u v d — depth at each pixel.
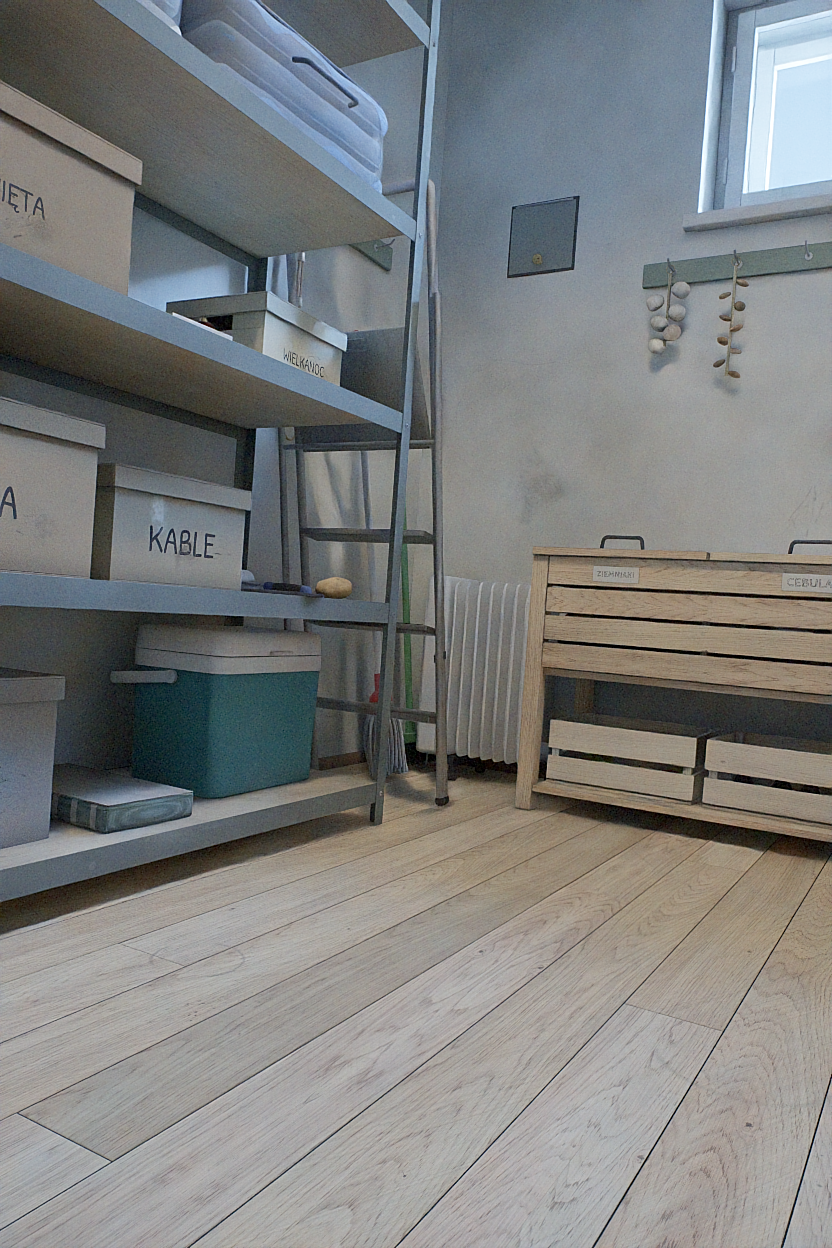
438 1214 0.790
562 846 2.106
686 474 2.793
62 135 1.383
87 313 1.499
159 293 2.168
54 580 1.359
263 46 1.768
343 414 2.151
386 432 2.337
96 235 1.454
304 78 1.868
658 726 2.669
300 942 1.398
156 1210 0.769
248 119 1.714
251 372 1.695
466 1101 0.976
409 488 3.199
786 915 1.706
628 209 2.898
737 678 2.216
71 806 1.593
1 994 1.149
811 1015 1.263
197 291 2.272
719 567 2.242
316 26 2.136
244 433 2.419
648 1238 0.779
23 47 1.535
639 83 2.888
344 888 1.679
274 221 2.168
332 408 2.094
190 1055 1.032
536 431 3.038
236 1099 0.948
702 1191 0.849
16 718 1.428
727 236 2.746
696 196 2.794
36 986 1.179
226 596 1.680
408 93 3.017
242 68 1.723
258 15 1.726
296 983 1.246
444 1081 1.014
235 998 1.187
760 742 2.531
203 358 1.732
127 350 1.714
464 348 3.177
